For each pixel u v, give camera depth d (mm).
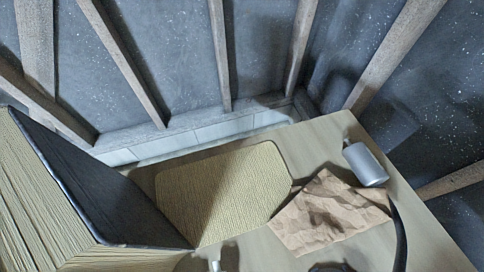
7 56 752
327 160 442
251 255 348
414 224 369
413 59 661
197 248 353
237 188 410
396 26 595
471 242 644
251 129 1514
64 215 147
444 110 615
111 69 914
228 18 887
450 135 618
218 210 387
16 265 132
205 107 1302
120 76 954
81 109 1035
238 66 1116
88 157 282
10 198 156
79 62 847
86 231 141
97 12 656
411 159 764
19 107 925
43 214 148
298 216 360
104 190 221
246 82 1235
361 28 818
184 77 1066
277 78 1287
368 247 351
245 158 446
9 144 182
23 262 133
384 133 850
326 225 357
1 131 190
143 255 216
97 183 221
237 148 463
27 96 807
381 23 732
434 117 648
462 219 652
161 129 1207
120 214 200
